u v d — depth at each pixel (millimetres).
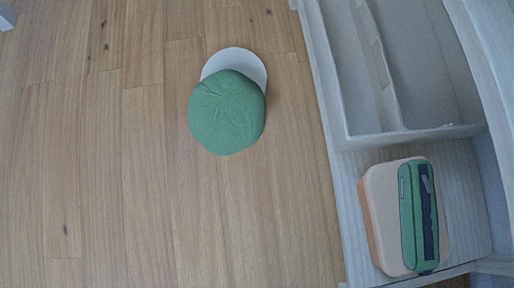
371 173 432
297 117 611
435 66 548
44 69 650
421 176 385
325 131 528
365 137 436
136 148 599
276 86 628
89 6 693
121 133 607
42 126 614
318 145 597
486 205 489
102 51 657
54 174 587
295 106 617
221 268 542
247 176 584
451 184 494
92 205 571
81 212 568
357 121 520
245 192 576
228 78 545
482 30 150
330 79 482
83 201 573
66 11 692
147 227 561
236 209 569
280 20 669
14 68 654
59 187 580
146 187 580
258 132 575
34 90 637
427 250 361
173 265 544
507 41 148
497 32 150
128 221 564
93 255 547
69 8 694
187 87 630
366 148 507
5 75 650
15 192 578
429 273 360
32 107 626
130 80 637
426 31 568
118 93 630
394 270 397
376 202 422
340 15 575
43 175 587
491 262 433
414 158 437
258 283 535
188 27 667
